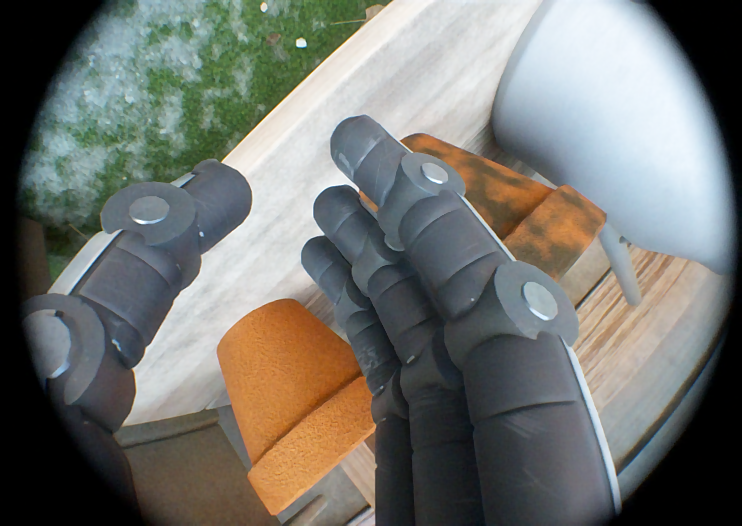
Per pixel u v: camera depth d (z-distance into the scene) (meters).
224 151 0.397
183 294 0.167
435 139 0.214
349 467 0.491
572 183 0.250
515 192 0.166
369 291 0.083
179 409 0.254
